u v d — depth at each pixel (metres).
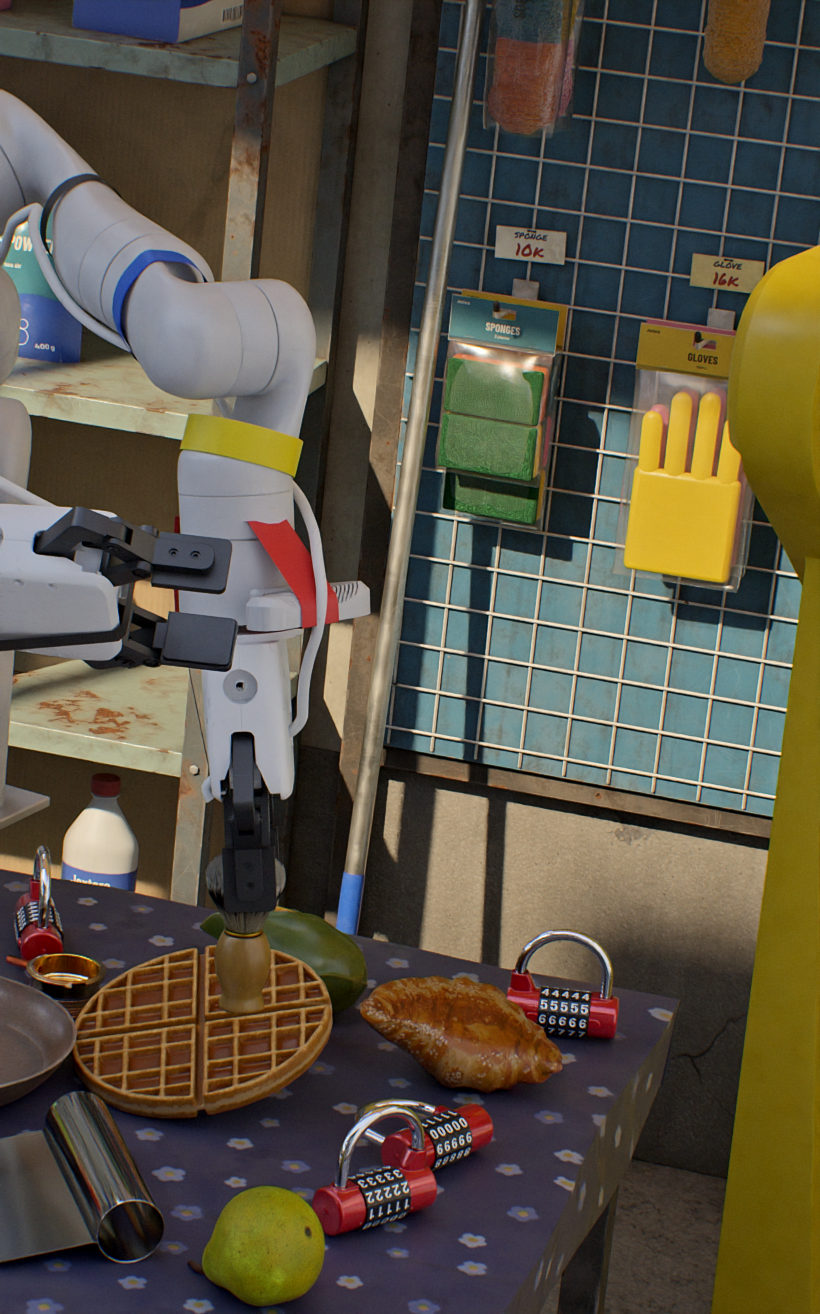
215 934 2.657
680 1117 4.162
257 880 2.241
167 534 1.999
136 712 3.916
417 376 3.827
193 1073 2.428
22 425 2.807
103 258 2.276
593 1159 2.468
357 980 2.582
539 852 4.119
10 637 2.049
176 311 2.187
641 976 4.127
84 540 1.974
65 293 2.314
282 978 2.518
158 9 3.645
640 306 3.864
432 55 3.857
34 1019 2.522
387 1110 2.290
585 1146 2.452
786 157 3.779
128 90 3.981
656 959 4.116
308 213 3.964
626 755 4.008
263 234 3.985
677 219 3.824
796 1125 2.889
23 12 3.740
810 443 2.600
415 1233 2.307
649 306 3.861
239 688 2.308
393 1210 2.302
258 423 2.233
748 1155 2.916
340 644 4.115
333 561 4.089
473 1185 2.378
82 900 2.772
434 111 3.867
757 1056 2.889
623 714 3.996
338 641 4.115
